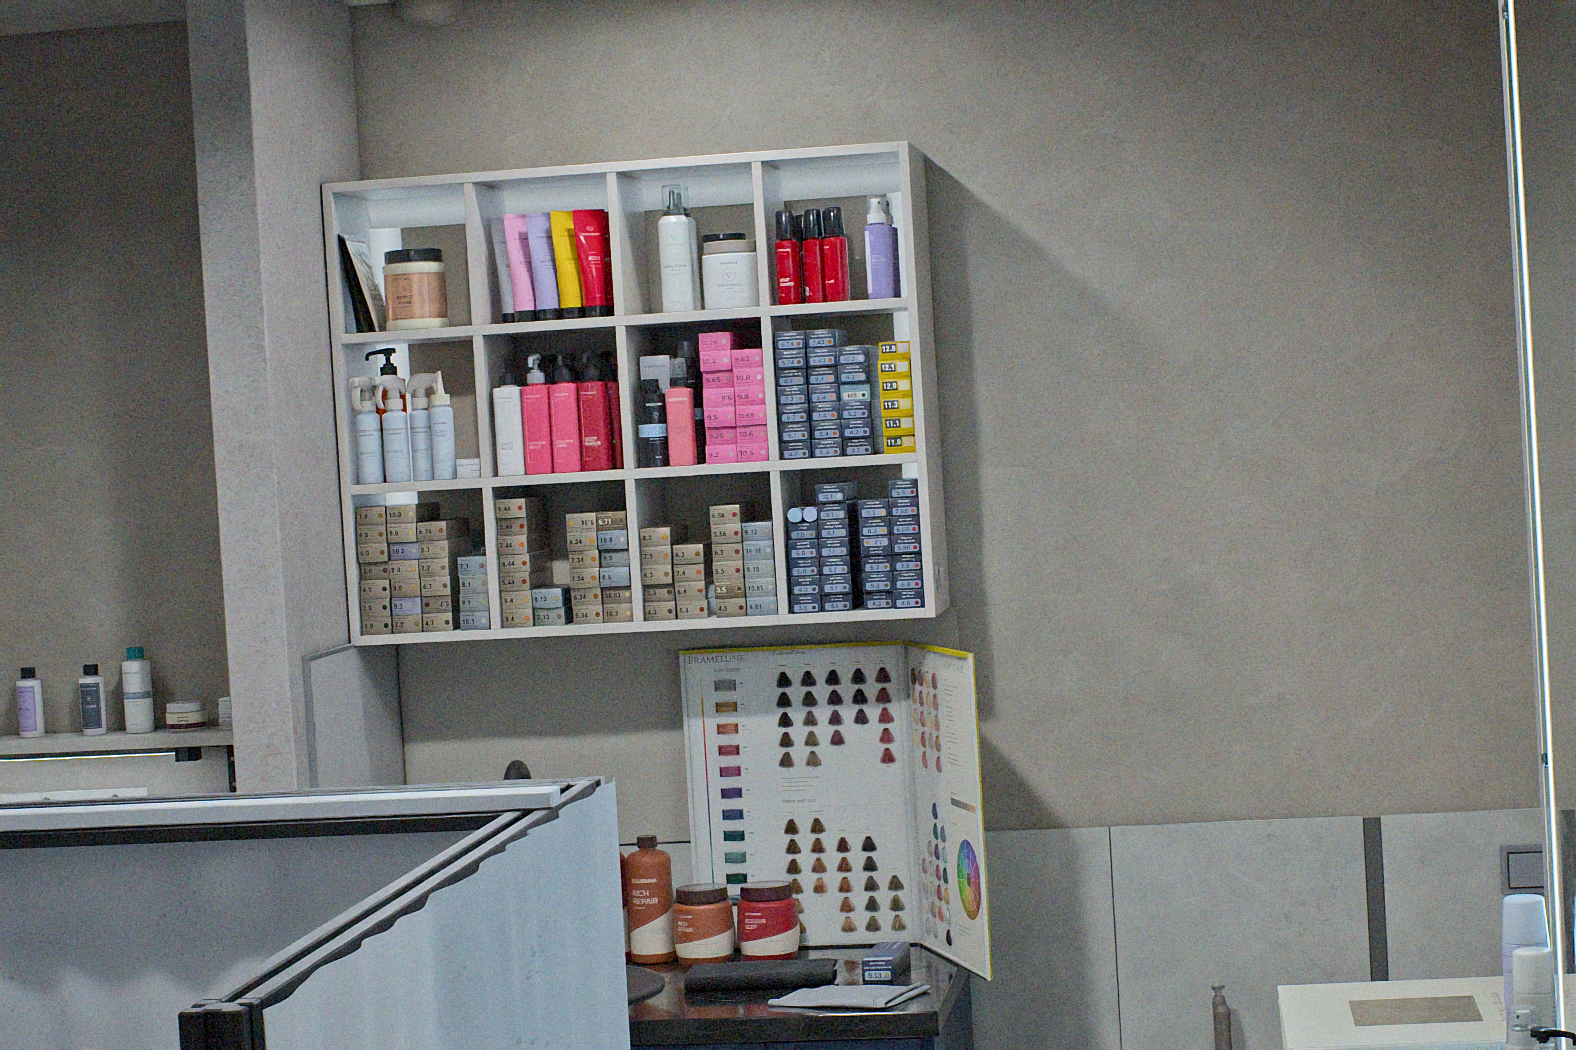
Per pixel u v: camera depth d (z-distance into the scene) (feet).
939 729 16.784
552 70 17.682
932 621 17.469
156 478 18.128
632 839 17.773
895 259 16.876
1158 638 17.322
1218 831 17.286
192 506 18.103
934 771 16.944
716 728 17.563
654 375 17.045
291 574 16.154
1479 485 17.030
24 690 18.012
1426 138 16.991
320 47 17.176
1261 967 17.284
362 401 17.089
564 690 17.793
